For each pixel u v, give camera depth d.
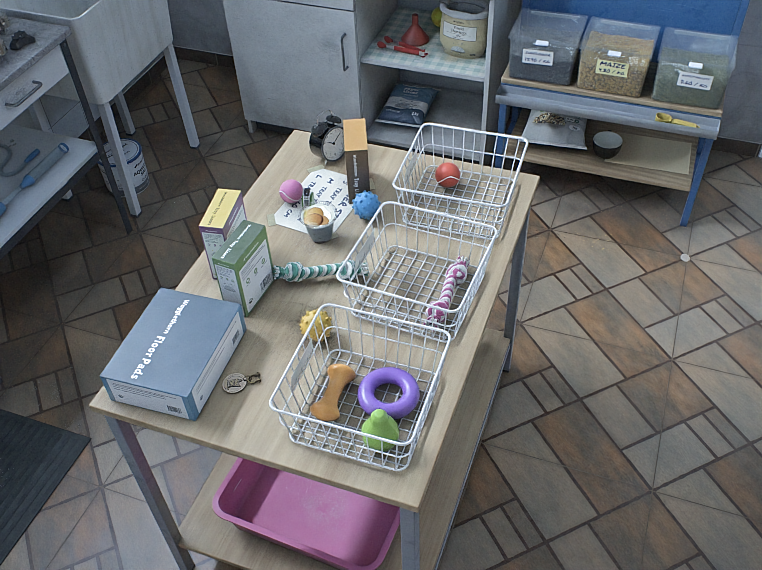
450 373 1.638
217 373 1.635
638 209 3.151
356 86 3.199
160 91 3.868
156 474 2.393
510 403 2.528
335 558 1.901
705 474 2.331
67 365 2.697
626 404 2.511
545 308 2.803
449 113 3.484
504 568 2.155
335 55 3.131
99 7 2.674
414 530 1.526
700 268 2.914
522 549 2.190
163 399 1.553
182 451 2.446
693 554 2.164
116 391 1.586
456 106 3.519
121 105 3.491
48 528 2.282
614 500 2.283
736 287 2.842
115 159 3.032
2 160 2.810
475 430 2.261
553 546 2.193
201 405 1.589
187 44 4.000
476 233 1.926
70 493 2.358
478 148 3.301
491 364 2.423
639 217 3.118
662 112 2.760
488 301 1.773
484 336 2.501
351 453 1.513
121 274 2.995
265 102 3.422
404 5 3.415
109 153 3.244
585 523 2.237
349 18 2.994
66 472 2.403
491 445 2.423
